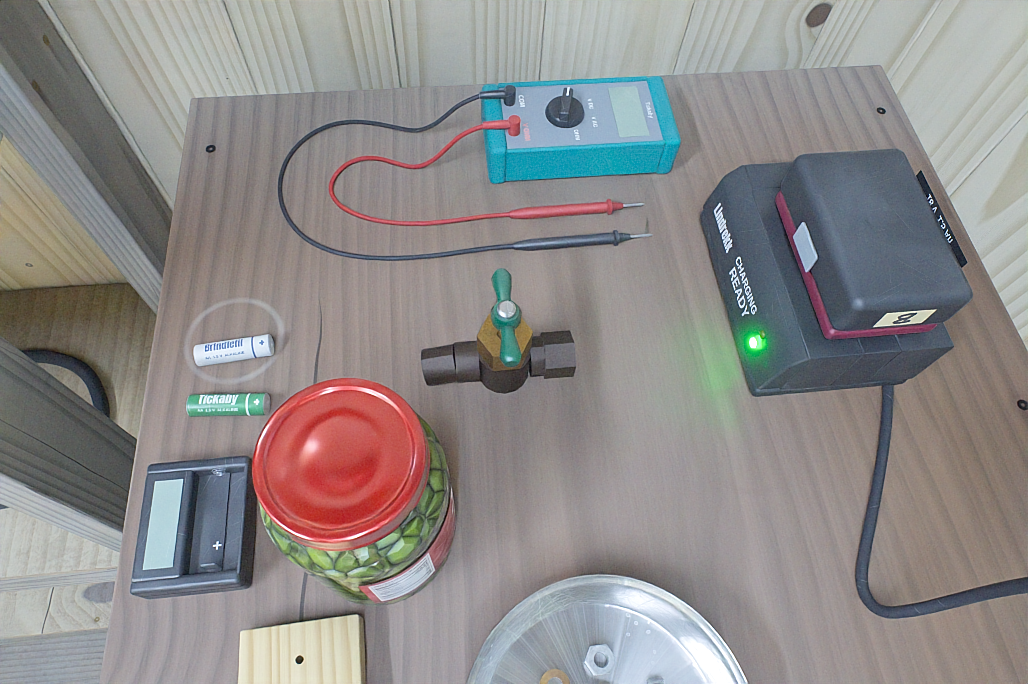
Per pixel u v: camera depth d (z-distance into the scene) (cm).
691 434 45.6
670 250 52.6
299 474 29.4
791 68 69.3
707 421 46.1
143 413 44.9
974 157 53.3
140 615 39.2
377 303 49.5
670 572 41.4
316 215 53.0
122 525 61.4
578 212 53.2
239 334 47.9
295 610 39.6
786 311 43.5
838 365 42.9
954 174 55.5
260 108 58.1
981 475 44.9
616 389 46.9
